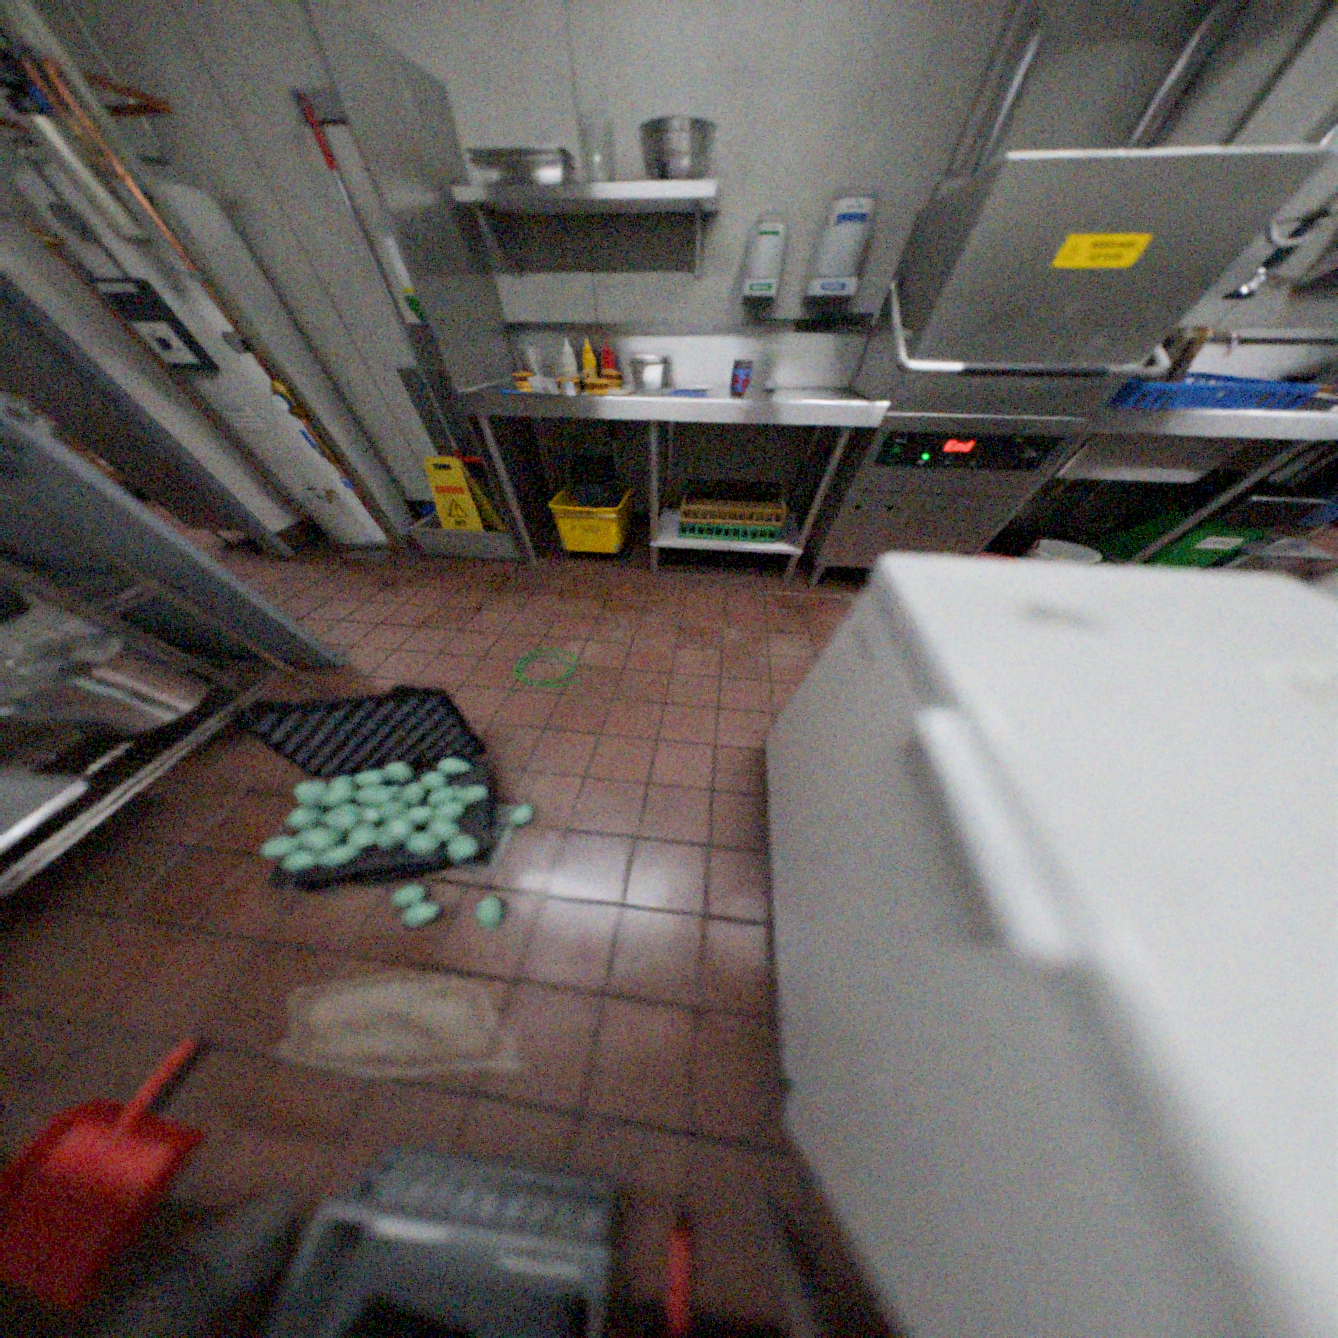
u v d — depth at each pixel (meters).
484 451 1.657
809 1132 0.553
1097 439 1.342
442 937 0.870
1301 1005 0.205
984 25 1.016
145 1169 0.629
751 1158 0.642
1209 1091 0.183
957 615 0.472
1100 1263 0.209
